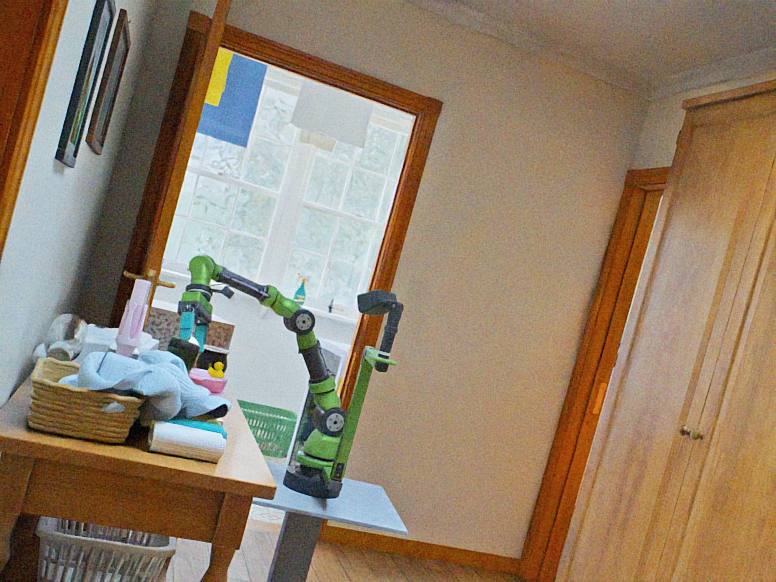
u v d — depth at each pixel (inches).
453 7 166.60
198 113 119.67
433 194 171.49
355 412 99.74
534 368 182.82
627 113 183.04
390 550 176.59
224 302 257.68
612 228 184.97
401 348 172.97
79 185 98.13
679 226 121.49
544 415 184.83
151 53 152.21
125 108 141.62
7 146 48.79
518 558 186.71
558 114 178.06
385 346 88.69
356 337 171.57
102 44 79.44
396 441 174.85
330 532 172.09
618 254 182.19
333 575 154.02
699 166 120.56
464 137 172.20
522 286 179.83
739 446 99.21
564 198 180.61
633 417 120.40
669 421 112.57
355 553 169.79
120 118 136.09
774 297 99.92
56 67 59.34
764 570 91.05
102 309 154.38
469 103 171.74
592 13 153.59
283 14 158.56
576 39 169.14
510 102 174.45
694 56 160.64
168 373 73.66
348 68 162.64
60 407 69.71
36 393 69.06
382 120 270.36
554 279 181.98
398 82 166.74
